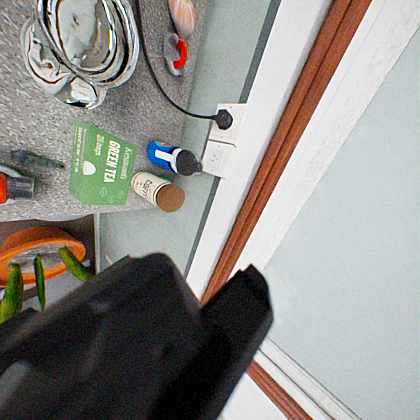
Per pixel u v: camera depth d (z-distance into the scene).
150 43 0.213
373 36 0.170
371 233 0.210
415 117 0.174
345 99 0.190
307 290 0.271
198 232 0.388
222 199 0.325
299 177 0.232
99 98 0.130
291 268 0.282
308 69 0.192
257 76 0.245
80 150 0.170
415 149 0.177
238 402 0.396
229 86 0.276
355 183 0.212
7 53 0.126
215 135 0.281
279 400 0.299
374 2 0.166
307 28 0.200
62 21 0.134
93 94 0.127
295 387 0.296
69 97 0.117
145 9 0.192
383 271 0.209
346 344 0.249
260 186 0.256
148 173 0.291
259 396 0.349
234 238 0.303
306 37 0.202
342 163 0.216
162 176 0.355
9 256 0.540
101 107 0.195
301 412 0.282
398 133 0.183
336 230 0.232
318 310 0.266
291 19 0.209
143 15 0.193
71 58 0.146
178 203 0.282
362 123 0.199
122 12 0.145
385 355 0.222
